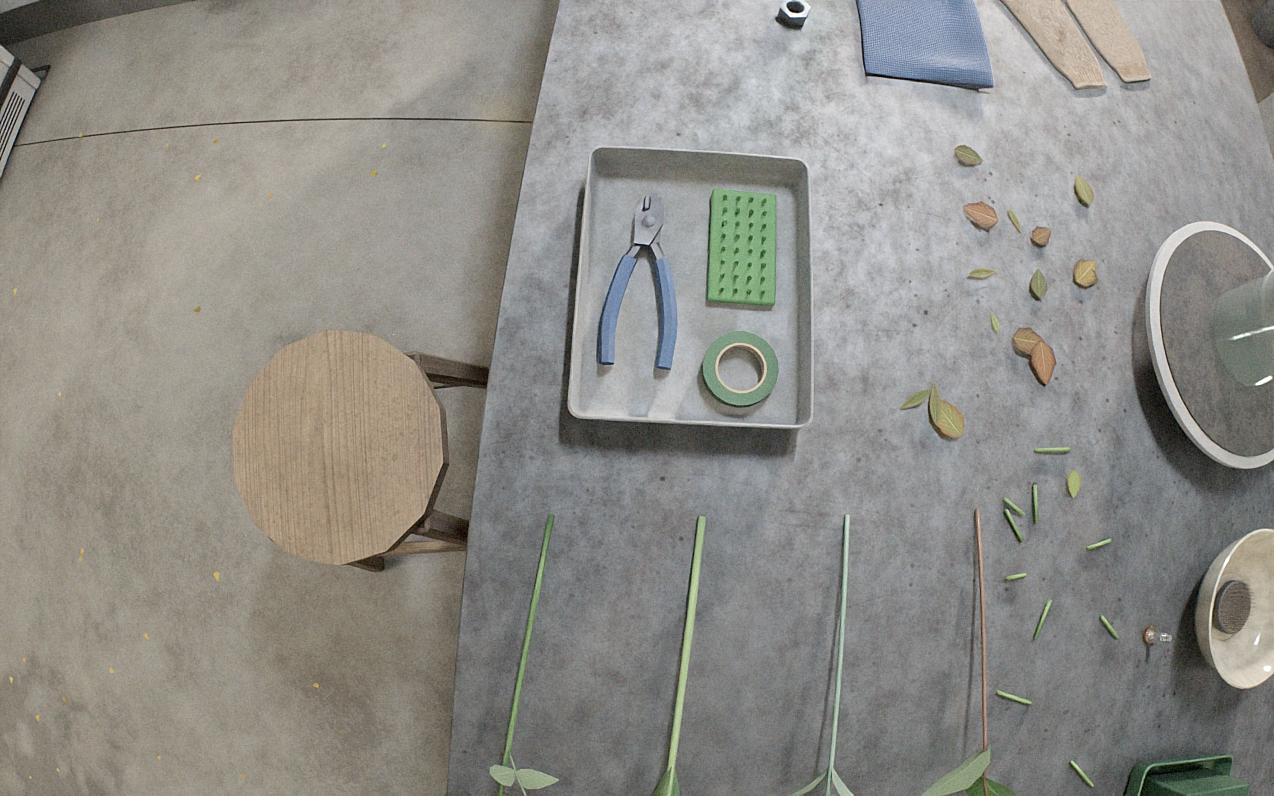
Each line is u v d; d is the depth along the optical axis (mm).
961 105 676
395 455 883
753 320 626
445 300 1565
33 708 1352
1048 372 619
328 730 1385
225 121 1660
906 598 586
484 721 564
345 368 903
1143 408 618
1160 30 714
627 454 607
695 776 557
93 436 1499
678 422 578
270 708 1390
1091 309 636
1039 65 691
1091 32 700
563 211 647
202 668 1401
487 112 1654
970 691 569
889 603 585
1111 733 557
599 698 569
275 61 1695
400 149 1636
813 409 616
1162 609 580
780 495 602
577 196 650
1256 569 570
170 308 1561
